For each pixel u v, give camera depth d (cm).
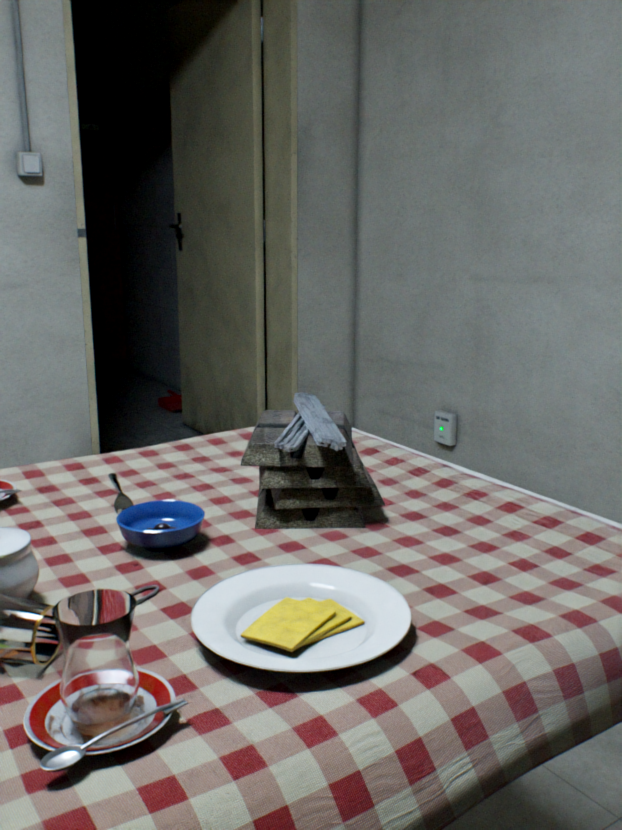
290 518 99.5
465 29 280.7
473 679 66.4
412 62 304.0
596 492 261.8
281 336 343.5
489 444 297.9
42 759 54.7
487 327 290.9
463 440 308.8
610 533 96.6
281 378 348.1
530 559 90.8
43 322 278.4
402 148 314.7
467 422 305.7
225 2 336.9
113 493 111.3
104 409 465.0
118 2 509.6
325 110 324.2
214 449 130.7
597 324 252.9
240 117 338.7
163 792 53.5
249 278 350.2
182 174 393.6
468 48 280.8
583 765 169.6
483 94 278.0
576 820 154.4
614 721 72.4
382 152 324.6
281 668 65.4
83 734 59.9
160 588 83.7
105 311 547.9
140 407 469.9
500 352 287.4
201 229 383.8
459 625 75.6
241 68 332.8
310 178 326.7
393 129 317.5
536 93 260.1
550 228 262.6
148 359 548.0
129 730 60.4
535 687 67.9
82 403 292.1
